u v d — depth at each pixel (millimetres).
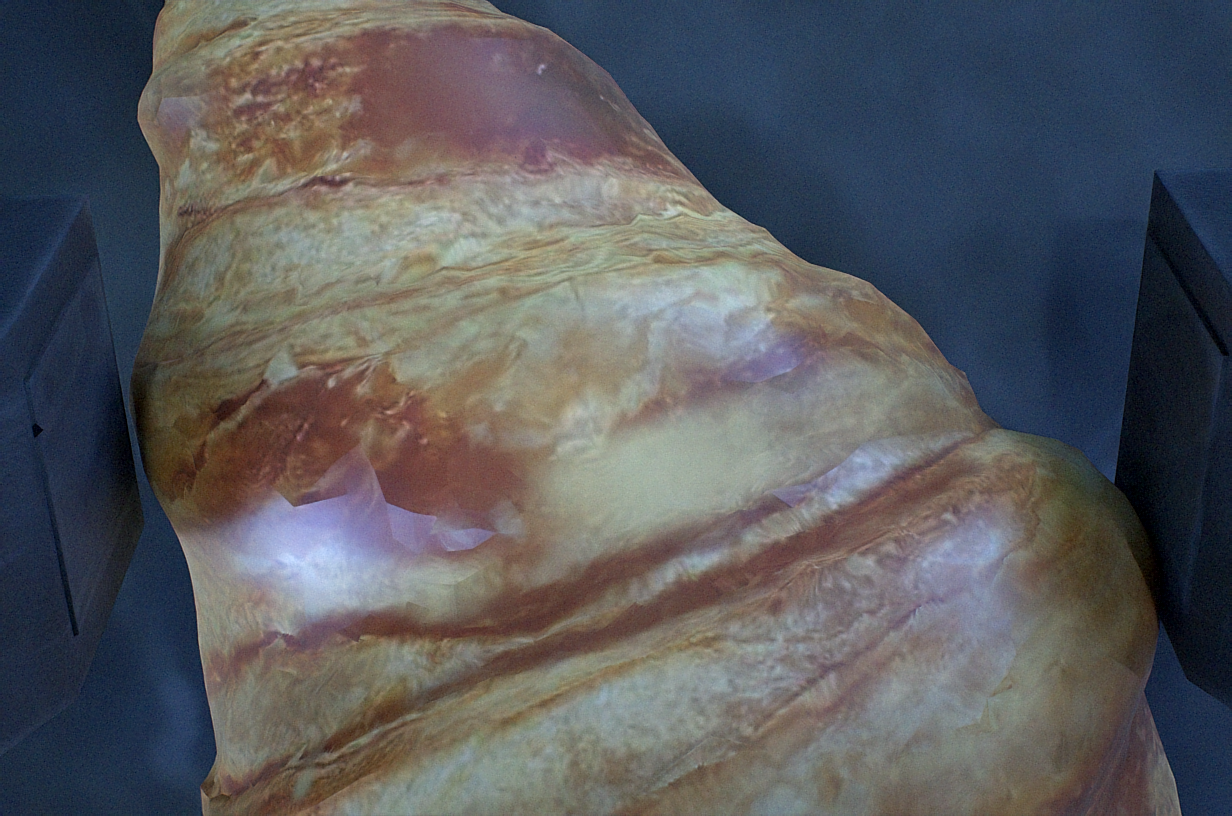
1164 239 120
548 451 113
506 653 112
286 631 122
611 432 113
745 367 115
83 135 149
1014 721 108
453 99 123
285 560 119
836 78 144
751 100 144
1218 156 142
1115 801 117
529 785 106
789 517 113
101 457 123
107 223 149
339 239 119
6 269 113
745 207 145
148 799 150
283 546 119
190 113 126
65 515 115
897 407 119
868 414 117
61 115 149
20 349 108
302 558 119
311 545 118
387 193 120
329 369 115
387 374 114
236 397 118
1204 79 141
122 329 149
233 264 122
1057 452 124
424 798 109
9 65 149
